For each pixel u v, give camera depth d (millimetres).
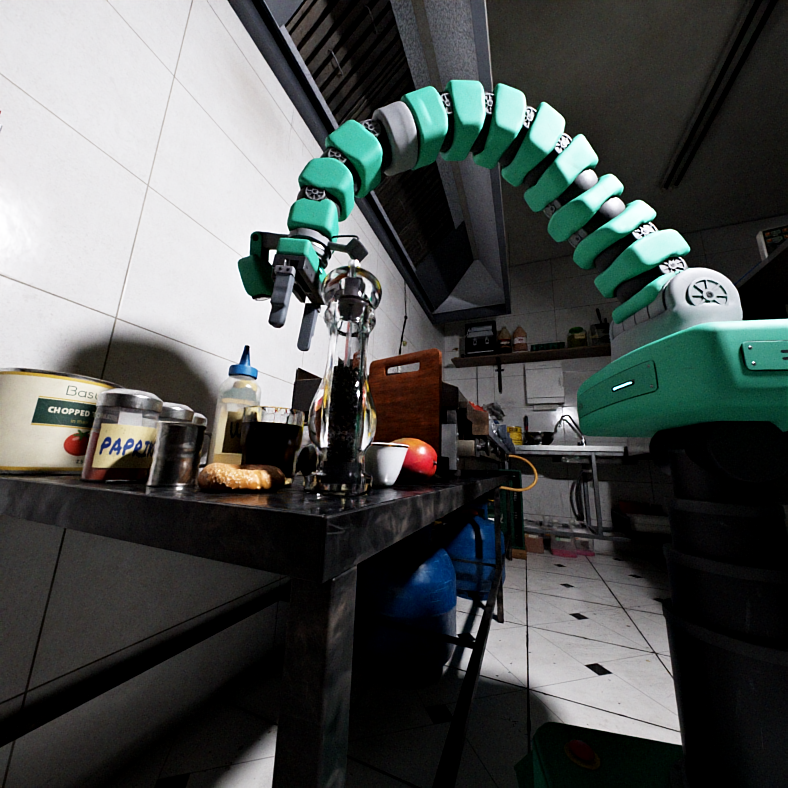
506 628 1365
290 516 215
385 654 960
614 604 1663
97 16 705
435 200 2265
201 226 916
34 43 608
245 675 982
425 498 405
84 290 660
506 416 3412
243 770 695
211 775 681
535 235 3230
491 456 1434
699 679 413
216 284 953
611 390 494
